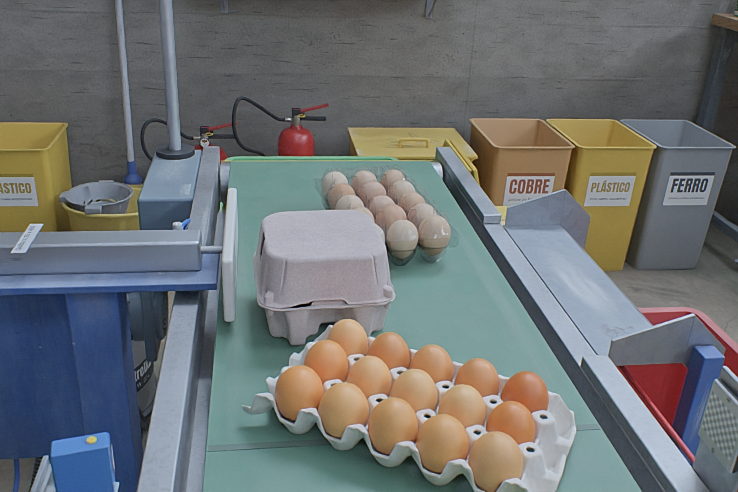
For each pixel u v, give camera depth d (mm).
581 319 917
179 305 873
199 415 811
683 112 3079
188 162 1328
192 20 2656
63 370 1016
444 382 710
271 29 2707
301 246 808
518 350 842
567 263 1057
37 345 994
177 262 893
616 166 2618
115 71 2695
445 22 2784
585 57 2918
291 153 2686
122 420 968
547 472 632
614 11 2855
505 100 2949
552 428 665
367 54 2795
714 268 2885
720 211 3314
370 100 2873
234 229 885
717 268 2887
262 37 2715
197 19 2657
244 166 1352
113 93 2727
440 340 853
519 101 2959
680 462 666
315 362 708
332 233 843
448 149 1460
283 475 645
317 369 707
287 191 1250
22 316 972
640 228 2788
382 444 637
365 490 633
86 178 2850
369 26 2751
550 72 2925
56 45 2629
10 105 2695
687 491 634
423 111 2922
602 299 966
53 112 2727
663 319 1267
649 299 2633
